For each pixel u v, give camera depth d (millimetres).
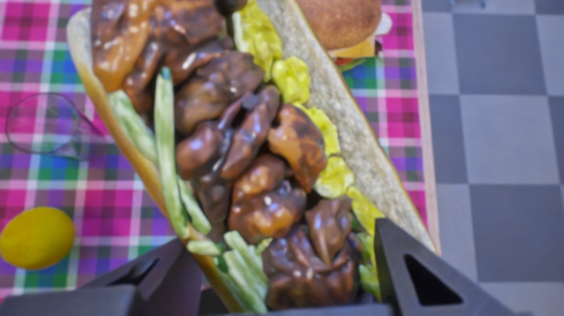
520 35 1318
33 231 338
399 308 101
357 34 384
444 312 97
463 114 1250
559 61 1305
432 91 1261
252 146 108
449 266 108
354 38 385
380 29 421
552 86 1286
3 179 415
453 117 1247
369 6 381
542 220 1193
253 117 108
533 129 1252
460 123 1244
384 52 466
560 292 1153
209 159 106
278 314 75
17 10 454
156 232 411
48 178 417
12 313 83
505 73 1287
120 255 405
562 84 1289
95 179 419
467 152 1225
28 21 452
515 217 1191
